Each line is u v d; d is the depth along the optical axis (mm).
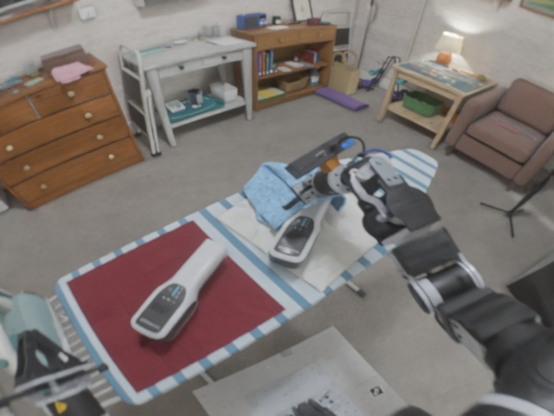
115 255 554
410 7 2040
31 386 210
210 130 2233
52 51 1324
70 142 1504
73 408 219
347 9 2364
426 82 1853
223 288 521
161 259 554
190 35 1810
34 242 1479
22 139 1285
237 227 611
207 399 671
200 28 1804
